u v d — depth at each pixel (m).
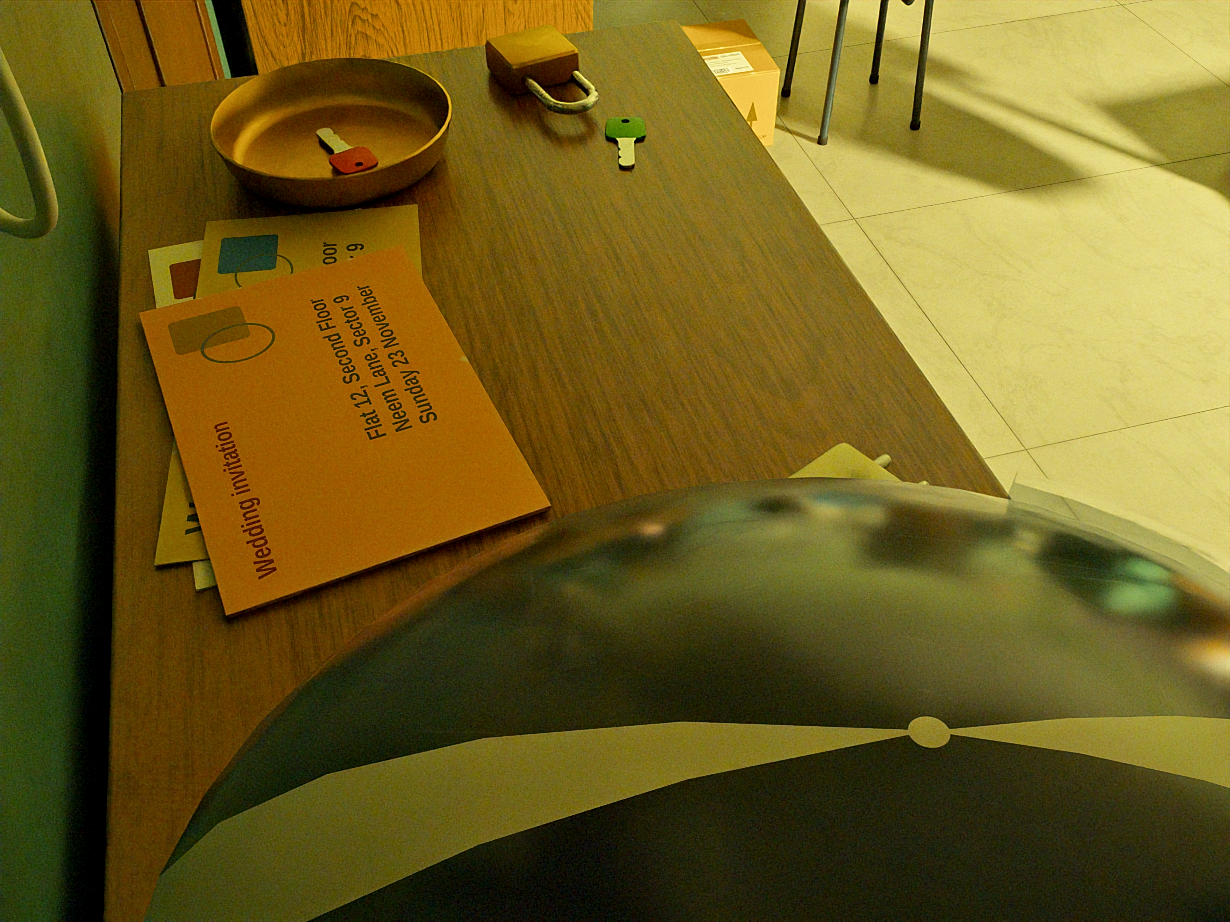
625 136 0.659
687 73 0.714
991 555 0.191
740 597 0.181
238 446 0.487
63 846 0.382
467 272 0.576
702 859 0.150
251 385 0.514
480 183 0.631
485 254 0.587
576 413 0.506
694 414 0.505
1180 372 1.816
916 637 0.171
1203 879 0.150
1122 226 2.086
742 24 2.304
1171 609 0.188
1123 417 1.747
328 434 0.492
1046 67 2.489
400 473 0.476
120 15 0.865
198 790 0.383
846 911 0.144
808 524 0.198
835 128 2.328
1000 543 0.195
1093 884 0.147
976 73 2.475
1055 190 2.167
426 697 0.185
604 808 0.158
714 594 0.182
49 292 0.505
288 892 0.173
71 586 0.448
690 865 0.150
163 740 0.396
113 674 0.415
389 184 0.606
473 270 0.577
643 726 0.164
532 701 0.174
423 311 0.548
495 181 0.633
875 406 0.507
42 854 0.361
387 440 0.489
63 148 0.591
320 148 0.653
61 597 0.432
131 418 0.506
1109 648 0.174
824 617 0.175
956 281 1.981
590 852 0.154
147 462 0.487
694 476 0.479
